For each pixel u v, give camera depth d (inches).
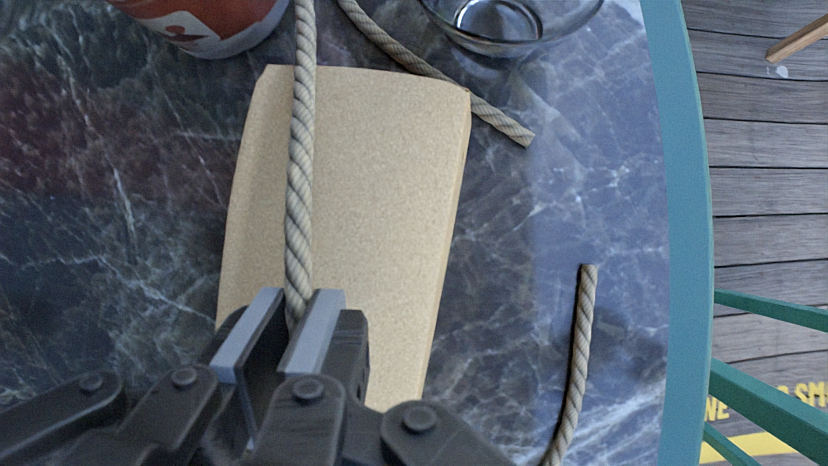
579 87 7.09
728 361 44.27
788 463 42.58
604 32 7.07
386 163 5.35
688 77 7.00
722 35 45.55
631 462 6.74
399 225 5.34
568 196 7.06
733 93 45.24
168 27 5.81
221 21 6.16
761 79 44.80
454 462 2.26
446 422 2.57
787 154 44.17
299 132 4.64
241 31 6.69
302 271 4.16
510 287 7.11
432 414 2.56
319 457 2.28
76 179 8.15
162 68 7.97
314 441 2.40
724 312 44.60
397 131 5.36
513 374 7.04
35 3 8.59
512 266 7.11
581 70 7.10
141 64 8.05
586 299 6.71
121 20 8.20
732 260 44.70
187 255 7.74
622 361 6.85
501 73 7.24
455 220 7.24
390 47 7.19
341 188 5.39
